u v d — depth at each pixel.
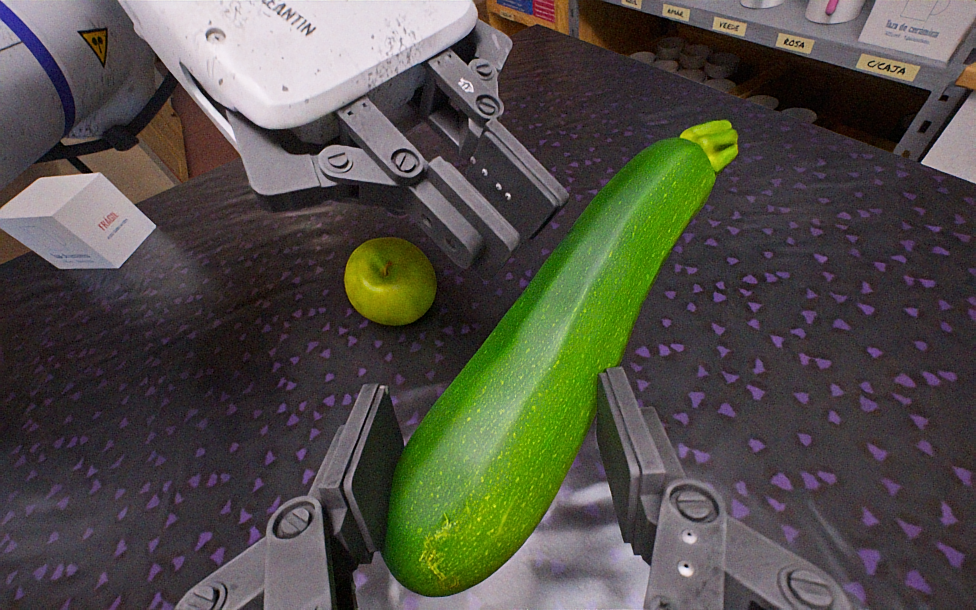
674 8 0.891
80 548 0.375
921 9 0.586
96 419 0.464
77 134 0.265
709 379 0.365
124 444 0.436
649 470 0.093
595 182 0.556
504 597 0.296
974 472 0.290
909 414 0.319
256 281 0.559
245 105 0.122
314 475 0.377
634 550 0.107
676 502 0.090
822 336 0.370
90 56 0.220
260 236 0.621
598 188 0.547
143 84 0.275
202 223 0.673
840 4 0.688
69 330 0.568
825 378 0.347
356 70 0.133
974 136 0.516
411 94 0.168
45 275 0.664
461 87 0.151
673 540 0.081
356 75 0.133
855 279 0.398
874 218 0.437
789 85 1.108
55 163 1.793
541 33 0.888
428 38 0.146
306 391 0.435
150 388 0.477
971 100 0.503
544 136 0.645
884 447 0.309
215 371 0.475
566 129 0.646
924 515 0.281
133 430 0.445
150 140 2.208
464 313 0.460
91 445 0.443
